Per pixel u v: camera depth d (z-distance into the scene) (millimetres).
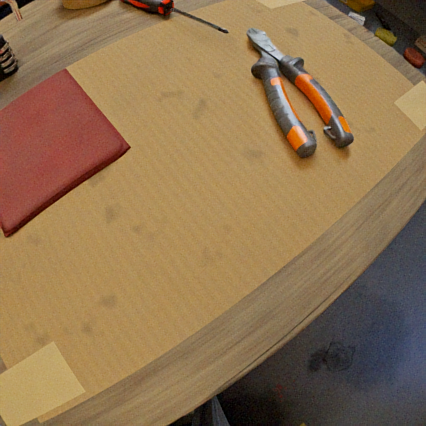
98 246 241
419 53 1300
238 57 332
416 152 289
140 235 245
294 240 246
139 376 202
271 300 228
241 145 281
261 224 251
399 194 267
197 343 214
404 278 1082
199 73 319
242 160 275
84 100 294
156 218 251
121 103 300
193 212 254
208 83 312
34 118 286
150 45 340
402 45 1389
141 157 274
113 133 278
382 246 246
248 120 293
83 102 293
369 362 951
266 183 266
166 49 336
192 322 219
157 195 260
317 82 293
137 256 238
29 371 194
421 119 308
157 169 269
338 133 269
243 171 270
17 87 318
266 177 269
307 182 268
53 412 182
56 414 181
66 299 222
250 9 380
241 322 221
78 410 186
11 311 214
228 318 222
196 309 223
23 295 220
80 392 192
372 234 251
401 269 1098
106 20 370
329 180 269
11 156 266
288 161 276
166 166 271
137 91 307
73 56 337
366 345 979
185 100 302
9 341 203
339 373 940
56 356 202
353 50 352
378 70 339
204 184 265
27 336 206
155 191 261
